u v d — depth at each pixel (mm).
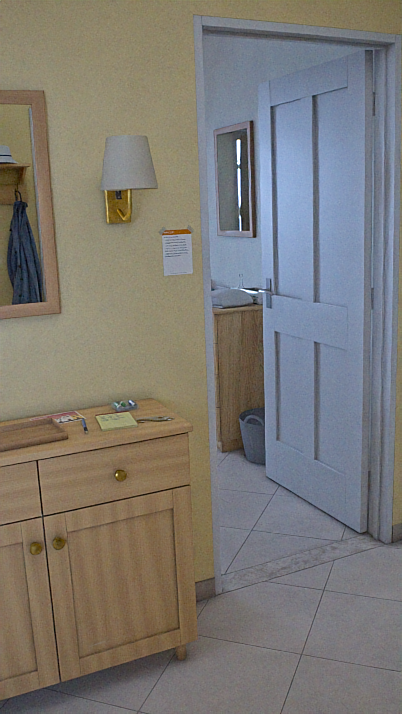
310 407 3218
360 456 2925
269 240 3345
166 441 1988
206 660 2202
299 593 2567
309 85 2899
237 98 4212
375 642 2255
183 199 2234
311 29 2320
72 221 2094
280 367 3434
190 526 2075
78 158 2067
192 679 2114
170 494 2026
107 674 2150
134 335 2248
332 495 3149
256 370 4072
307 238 3063
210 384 2403
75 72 2016
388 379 2763
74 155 2060
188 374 2358
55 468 1859
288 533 3043
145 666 2183
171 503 2033
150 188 2076
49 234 2046
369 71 2592
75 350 2172
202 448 2435
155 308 2262
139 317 2244
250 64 4018
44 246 2049
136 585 2042
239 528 3111
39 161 1996
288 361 3361
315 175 2970
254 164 4127
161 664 2191
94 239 2133
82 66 2021
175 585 2100
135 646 2070
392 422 2796
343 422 3025
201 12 2145
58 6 1960
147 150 1968
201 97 2198
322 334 3058
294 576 2687
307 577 2676
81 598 1972
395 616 2394
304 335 3185
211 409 2423
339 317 2932
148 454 1971
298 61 3571
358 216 2733
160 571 2068
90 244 2131
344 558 2807
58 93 2006
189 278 2295
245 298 4006
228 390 4015
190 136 2205
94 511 1931
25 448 1855
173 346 2315
